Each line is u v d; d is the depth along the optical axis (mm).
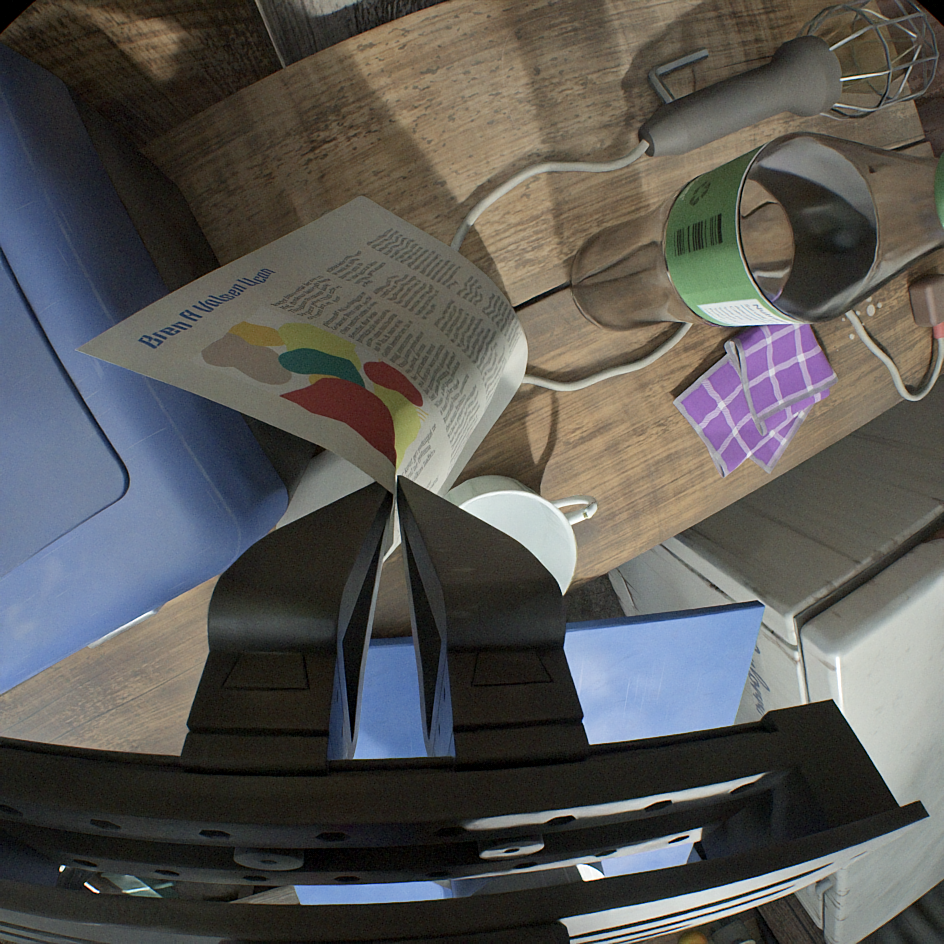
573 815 59
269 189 262
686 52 269
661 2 257
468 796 56
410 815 54
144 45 196
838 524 490
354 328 169
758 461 364
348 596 76
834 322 342
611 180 290
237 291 158
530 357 315
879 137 303
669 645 372
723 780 61
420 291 223
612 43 263
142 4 168
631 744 67
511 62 259
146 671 336
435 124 265
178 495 133
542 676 71
